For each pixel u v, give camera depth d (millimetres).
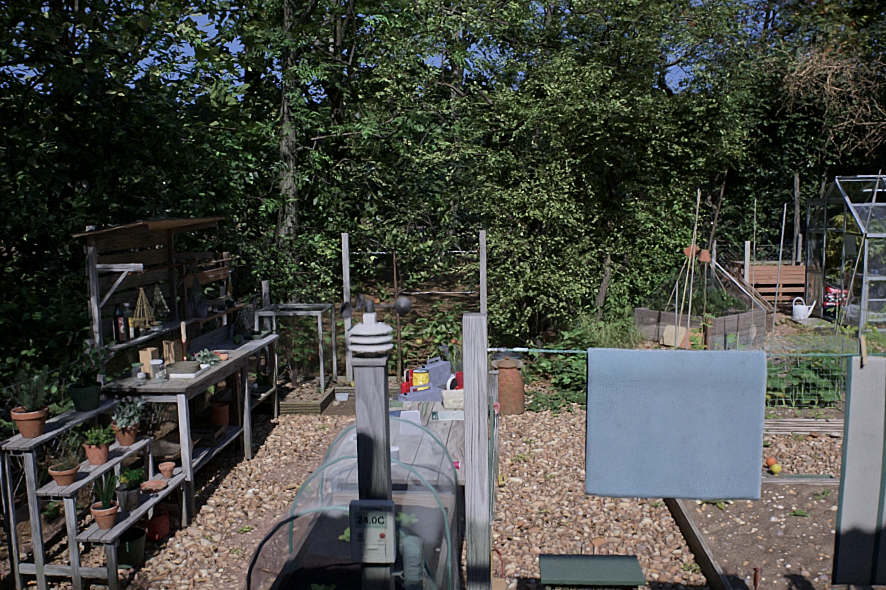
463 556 3846
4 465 3426
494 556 3807
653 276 10989
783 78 13591
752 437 1801
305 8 11805
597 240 10361
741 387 1788
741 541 3720
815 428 5676
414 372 4756
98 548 3970
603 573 1592
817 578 3347
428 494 2811
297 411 6536
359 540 1483
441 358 8121
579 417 6313
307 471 5116
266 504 4554
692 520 3934
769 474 4596
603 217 10478
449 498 2788
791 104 12033
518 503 4504
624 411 1817
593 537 4032
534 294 7521
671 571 3629
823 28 15121
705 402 1799
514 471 5078
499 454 5398
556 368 7844
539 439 5709
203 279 5779
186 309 5463
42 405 3607
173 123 8625
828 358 6153
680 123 10233
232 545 3986
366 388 1473
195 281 5111
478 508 1878
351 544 1485
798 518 3989
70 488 3444
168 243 5229
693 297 9283
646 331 9710
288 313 6879
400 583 2220
